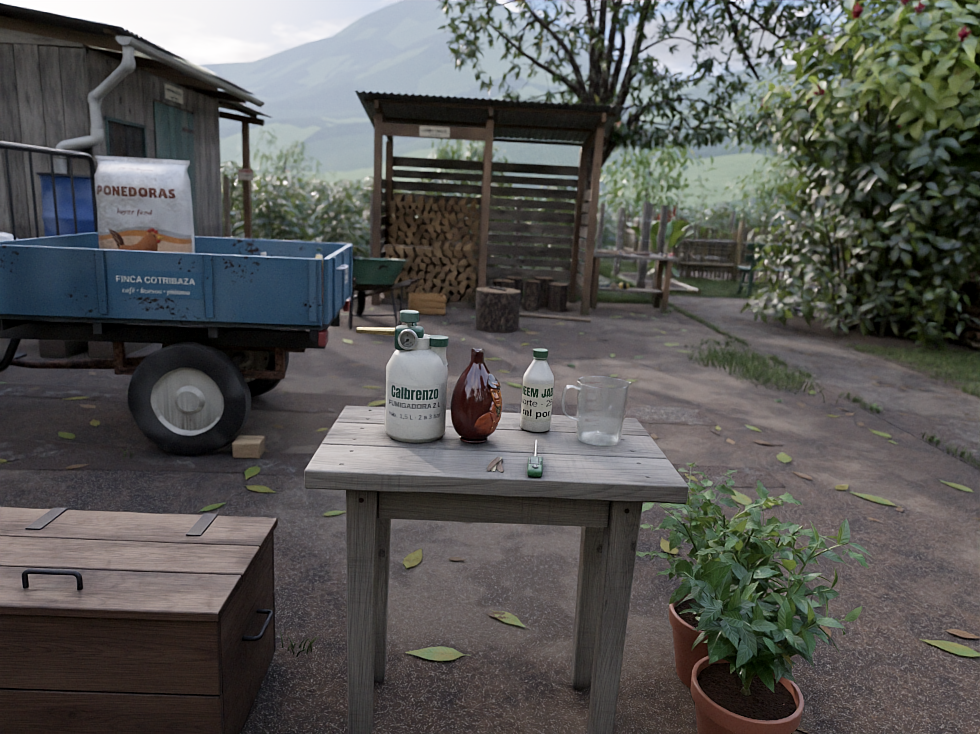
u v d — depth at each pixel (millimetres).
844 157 7656
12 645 1427
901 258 7497
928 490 3429
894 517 3089
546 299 8970
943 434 4364
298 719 1713
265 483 3092
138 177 3691
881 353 6920
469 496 1453
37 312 3074
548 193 9314
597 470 1436
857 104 7771
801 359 6495
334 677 1869
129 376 4706
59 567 1537
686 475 3428
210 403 3319
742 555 1641
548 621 2174
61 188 4827
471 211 9348
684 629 1839
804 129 8655
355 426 1630
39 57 5185
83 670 1444
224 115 9097
